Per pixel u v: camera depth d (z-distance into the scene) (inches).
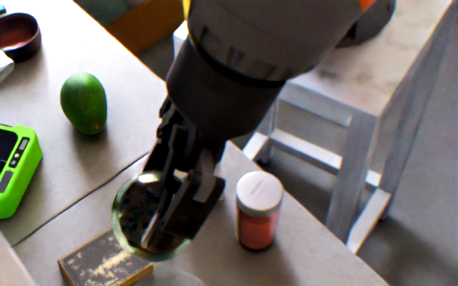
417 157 72.79
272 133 72.68
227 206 34.71
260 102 17.66
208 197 18.36
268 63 16.38
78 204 37.05
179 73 18.42
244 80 17.26
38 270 35.36
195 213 18.82
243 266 32.67
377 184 66.29
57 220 36.80
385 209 67.55
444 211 68.63
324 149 76.25
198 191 18.26
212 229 34.20
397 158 61.67
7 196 36.43
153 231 21.00
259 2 15.15
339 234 51.95
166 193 20.02
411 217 69.18
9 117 41.88
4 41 45.47
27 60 44.30
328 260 31.76
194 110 18.25
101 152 38.64
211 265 33.12
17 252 36.29
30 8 47.13
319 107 44.04
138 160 37.82
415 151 73.25
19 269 11.70
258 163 77.07
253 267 32.52
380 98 41.68
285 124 79.43
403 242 67.93
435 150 72.70
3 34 45.69
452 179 70.34
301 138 77.82
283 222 33.43
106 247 34.14
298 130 78.52
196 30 16.95
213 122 18.16
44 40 44.97
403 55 43.05
